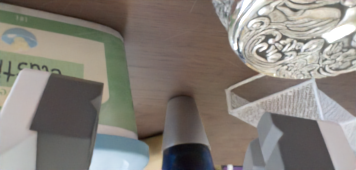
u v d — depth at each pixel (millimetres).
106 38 337
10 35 300
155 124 522
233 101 485
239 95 474
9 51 294
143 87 440
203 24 356
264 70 300
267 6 240
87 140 70
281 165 75
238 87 457
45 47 308
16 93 74
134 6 329
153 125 524
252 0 243
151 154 538
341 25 258
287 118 85
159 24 351
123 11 333
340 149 81
